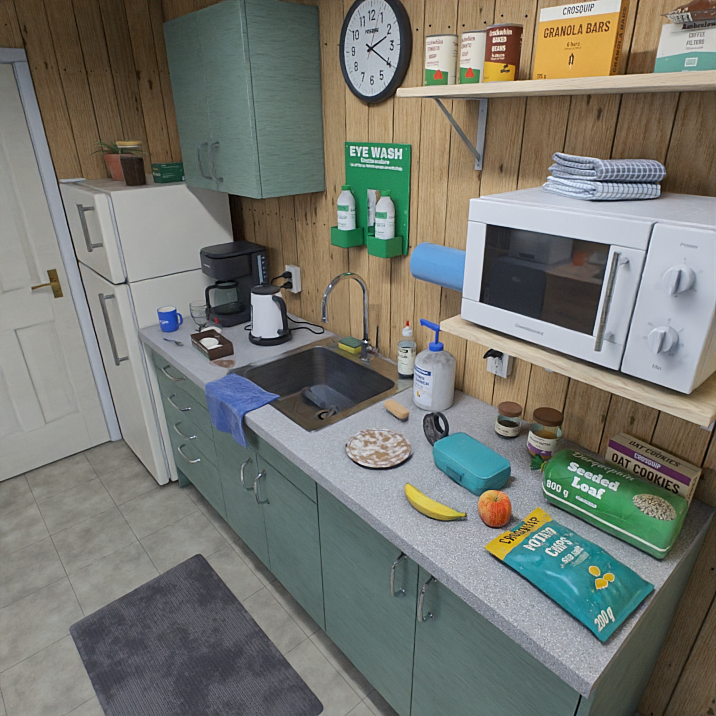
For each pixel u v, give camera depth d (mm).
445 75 1184
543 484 1203
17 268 2448
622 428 1315
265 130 1704
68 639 1876
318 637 1879
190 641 1863
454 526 1150
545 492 1198
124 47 2445
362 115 1687
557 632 909
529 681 999
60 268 2569
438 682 1263
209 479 2221
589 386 1352
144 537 2339
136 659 1801
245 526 2039
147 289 2235
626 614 921
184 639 1869
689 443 1197
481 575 1026
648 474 1170
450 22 1344
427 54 1186
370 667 1540
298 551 1697
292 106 1741
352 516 1345
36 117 2292
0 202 2320
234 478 1968
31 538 2336
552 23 976
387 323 1902
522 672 1007
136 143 2110
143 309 2251
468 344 1631
